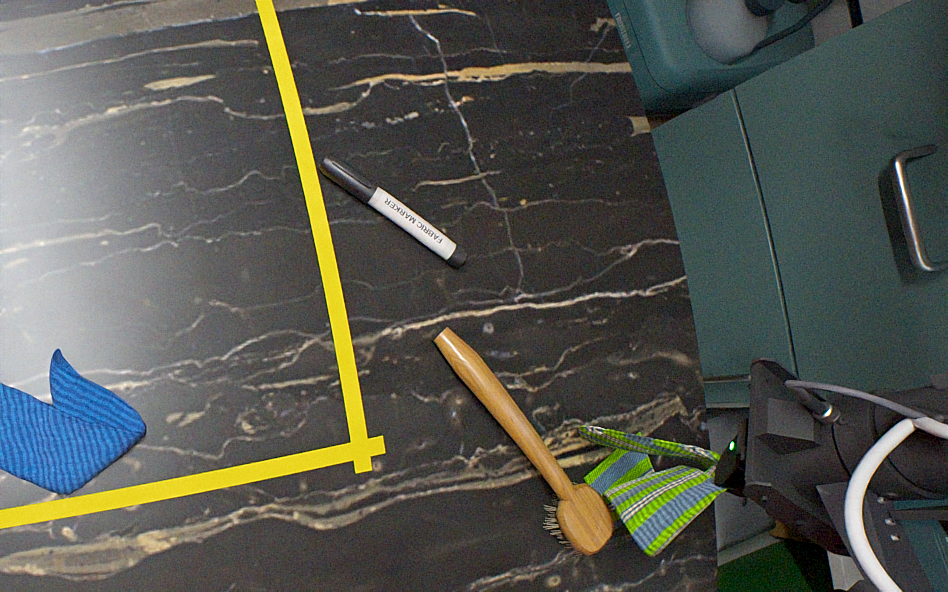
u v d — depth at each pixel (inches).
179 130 24.54
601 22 24.77
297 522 24.08
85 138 24.53
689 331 24.30
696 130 37.67
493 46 24.69
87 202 24.46
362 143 24.53
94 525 24.09
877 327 28.90
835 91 28.86
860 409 13.23
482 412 24.20
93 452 23.39
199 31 24.68
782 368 15.12
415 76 24.63
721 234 37.56
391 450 24.16
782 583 41.19
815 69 29.47
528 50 24.70
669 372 24.24
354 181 23.79
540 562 24.00
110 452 23.35
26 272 24.37
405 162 24.51
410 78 24.63
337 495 24.11
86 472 23.48
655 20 43.64
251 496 24.11
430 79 24.63
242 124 24.55
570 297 24.35
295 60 24.64
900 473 12.74
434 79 24.63
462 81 24.63
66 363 24.13
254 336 24.30
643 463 23.96
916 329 27.60
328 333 24.30
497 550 24.03
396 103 24.59
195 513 24.10
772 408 14.47
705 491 17.47
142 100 24.58
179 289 24.35
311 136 24.54
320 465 24.13
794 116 30.80
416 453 24.16
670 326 24.31
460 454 24.15
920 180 26.70
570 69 24.68
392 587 23.99
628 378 24.24
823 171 29.96
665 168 41.67
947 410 12.10
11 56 24.65
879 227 28.17
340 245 24.40
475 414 24.20
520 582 23.98
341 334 24.29
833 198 29.75
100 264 24.38
